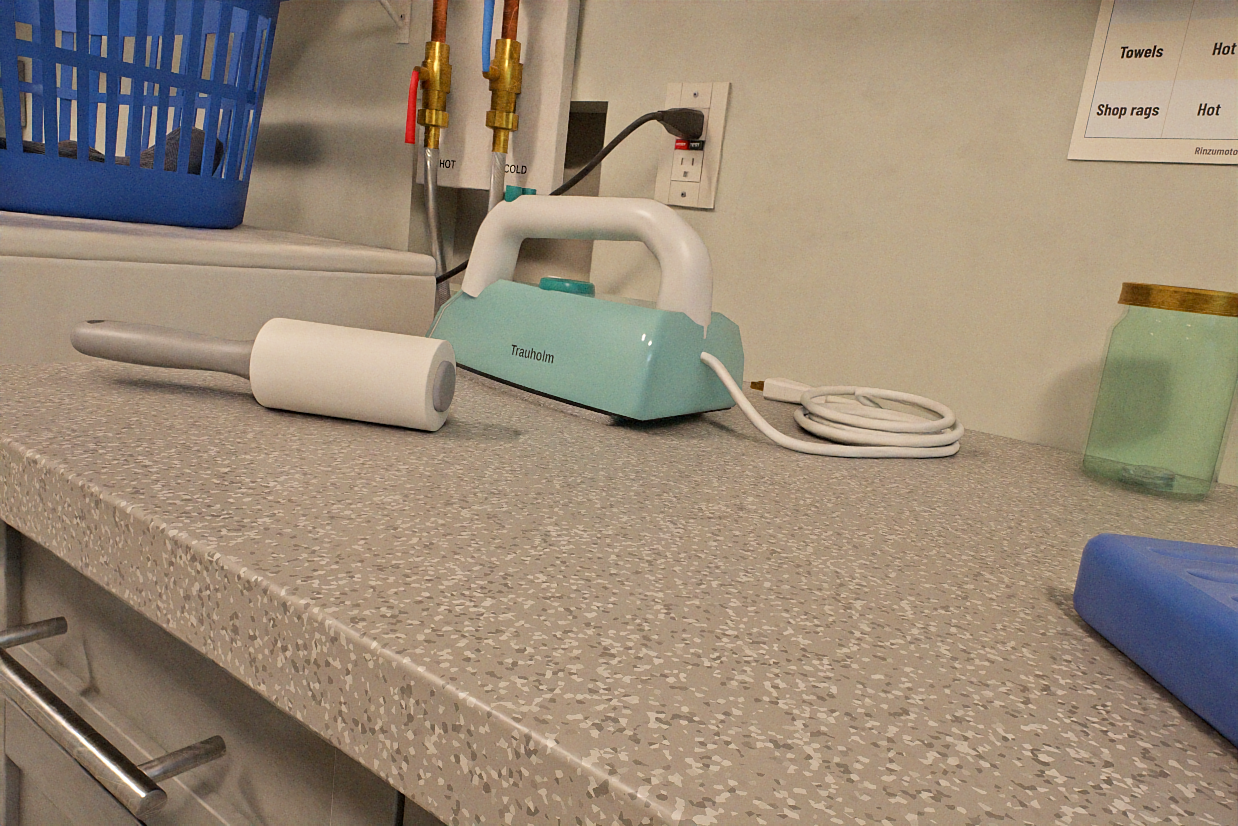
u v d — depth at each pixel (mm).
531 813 228
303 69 1253
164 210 913
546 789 224
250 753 402
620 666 265
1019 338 719
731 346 632
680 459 521
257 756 399
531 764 226
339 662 273
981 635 320
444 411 520
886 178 772
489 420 564
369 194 1191
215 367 526
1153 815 224
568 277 1094
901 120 761
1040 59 694
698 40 872
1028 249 709
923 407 680
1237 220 629
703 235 886
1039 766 239
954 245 743
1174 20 641
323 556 321
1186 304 546
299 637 285
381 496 394
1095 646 322
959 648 306
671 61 892
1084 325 690
